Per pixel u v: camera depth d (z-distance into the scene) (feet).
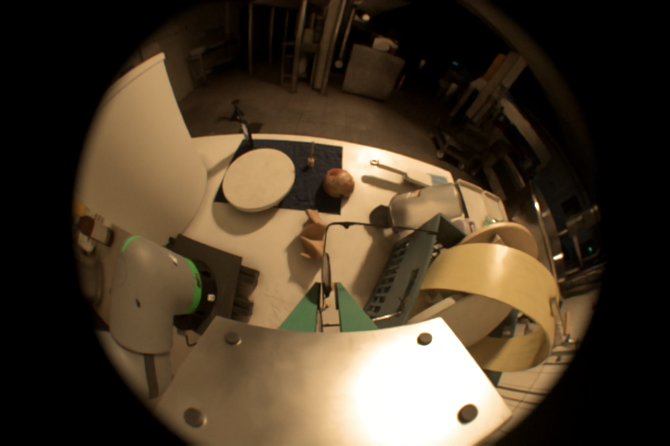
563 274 1.624
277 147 1.936
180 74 4.431
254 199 1.450
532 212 2.026
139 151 0.461
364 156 2.157
